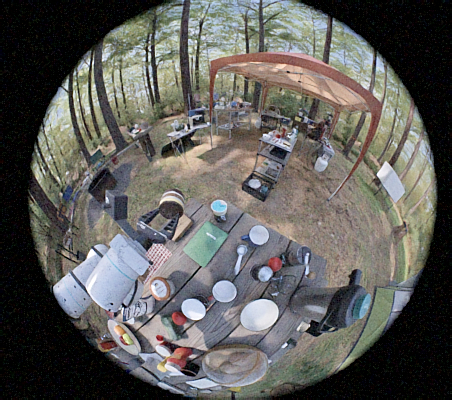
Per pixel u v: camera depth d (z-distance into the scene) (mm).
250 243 427
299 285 323
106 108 1222
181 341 129
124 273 107
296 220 1339
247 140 2826
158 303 243
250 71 1689
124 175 1860
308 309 163
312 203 1529
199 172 1871
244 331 203
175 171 1889
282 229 1261
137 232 193
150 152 2211
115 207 113
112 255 107
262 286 340
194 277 354
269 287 335
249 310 271
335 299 104
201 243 441
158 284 262
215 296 269
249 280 358
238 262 388
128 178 1780
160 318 192
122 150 2977
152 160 2170
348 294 80
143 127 1681
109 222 1086
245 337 179
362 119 1642
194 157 2189
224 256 422
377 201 1665
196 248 425
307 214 1399
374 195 1864
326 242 1101
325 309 106
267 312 256
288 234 1217
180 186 1651
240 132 3244
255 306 281
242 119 4609
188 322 214
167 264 372
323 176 2047
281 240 468
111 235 962
